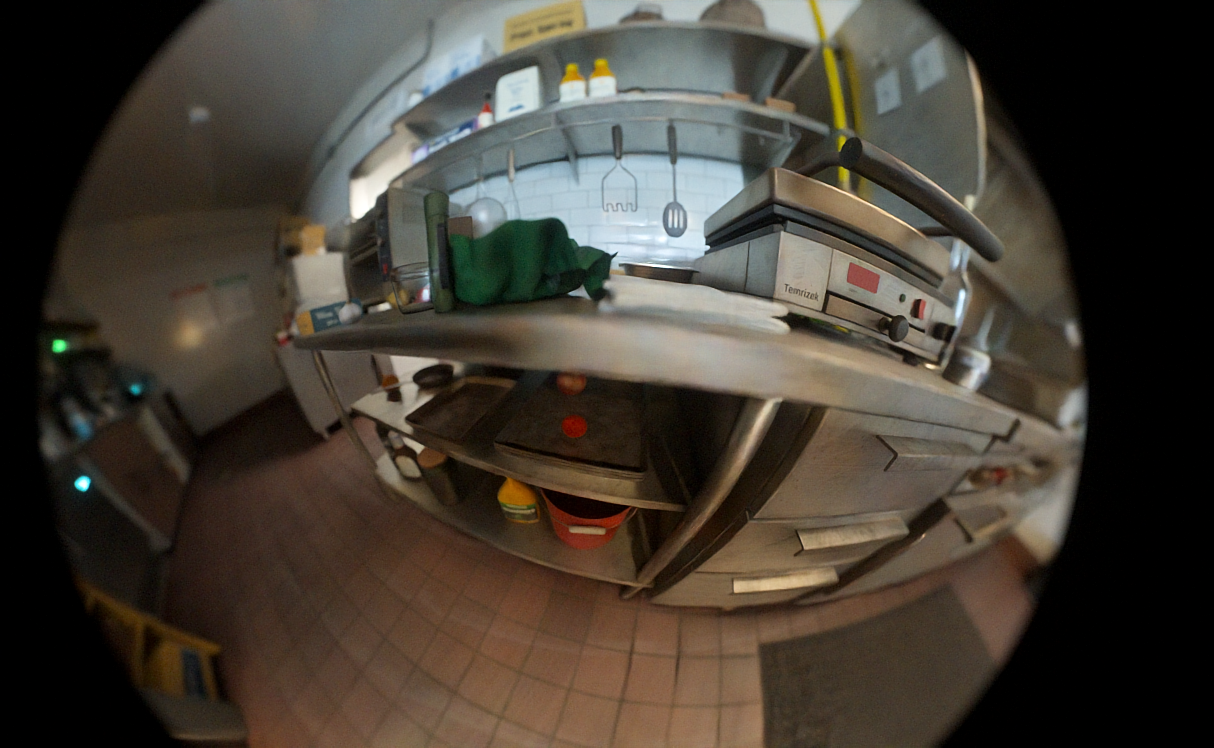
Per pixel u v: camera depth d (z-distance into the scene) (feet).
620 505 1.955
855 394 0.262
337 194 3.040
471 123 1.367
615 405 2.049
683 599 1.191
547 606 1.756
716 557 0.779
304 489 2.532
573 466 1.341
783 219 0.450
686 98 0.744
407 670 0.836
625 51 0.680
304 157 2.336
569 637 1.421
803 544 0.478
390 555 2.030
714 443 1.150
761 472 0.626
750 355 0.348
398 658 0.917
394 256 1.514
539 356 0.503
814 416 0.410
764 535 0.622
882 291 0.282
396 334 0.635
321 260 3.138
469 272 0.596
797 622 0.858
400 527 2.470
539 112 1.123
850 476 0.375
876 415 0.279
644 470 1.250
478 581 1.972
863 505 0.375
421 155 1.644
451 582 1.902
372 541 2.135
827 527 0.483
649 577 1.259
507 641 1.355
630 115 1.085
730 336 0.355
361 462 3.543
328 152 2.273
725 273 0.902
